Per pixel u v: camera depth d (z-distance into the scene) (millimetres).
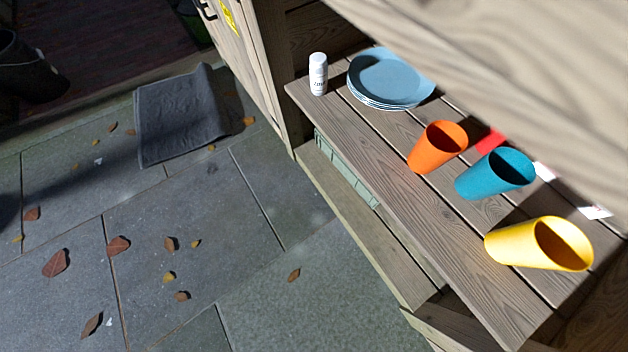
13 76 951
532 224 269
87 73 1201
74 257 750
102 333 648
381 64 526
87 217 816
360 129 462
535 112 102
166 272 722
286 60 476
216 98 1026
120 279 715
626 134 81
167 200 841
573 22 78
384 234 661
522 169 319
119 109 1069
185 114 1021
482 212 374
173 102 1059
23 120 1051
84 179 891
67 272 729
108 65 1228
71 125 1027
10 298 696
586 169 98
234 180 874
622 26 69
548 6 81
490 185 317
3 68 915
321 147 785
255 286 696
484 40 103
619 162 87
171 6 1510
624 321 257
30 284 714
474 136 447
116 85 1151
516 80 101
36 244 773
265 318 656
